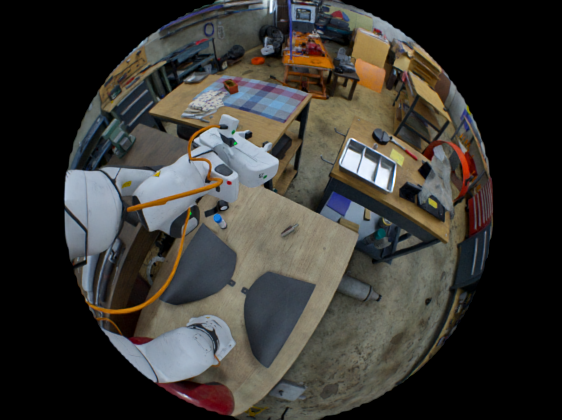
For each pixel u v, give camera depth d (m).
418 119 1.647
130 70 1.054
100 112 1.059
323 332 1.158
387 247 1.297
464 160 0.957
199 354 0.213
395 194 0.667
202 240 0.617
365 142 0.767
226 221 0.686
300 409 0.768
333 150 1.791
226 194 0.326
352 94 2.066
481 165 1.291
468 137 1.753
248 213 0.700
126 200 0.594
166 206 0.259
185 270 0.569
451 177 1.164
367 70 2.238
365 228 1.327
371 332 1.129
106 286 0.426
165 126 1.961
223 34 2.051
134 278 0.503
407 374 0.761
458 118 2.116
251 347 0.490
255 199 0.722
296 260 0.636
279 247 0.653
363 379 0.909
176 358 0.186
